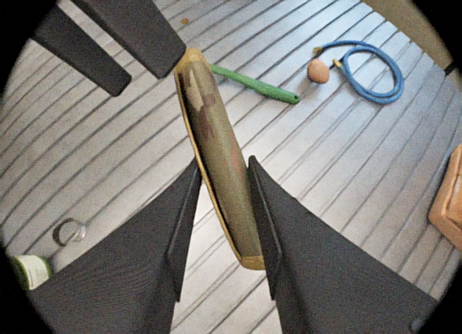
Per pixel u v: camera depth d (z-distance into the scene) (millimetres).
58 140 414
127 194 384
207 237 370
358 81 471
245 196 126
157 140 414
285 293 57
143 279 51
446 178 387
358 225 384
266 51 482
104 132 415
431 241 378
